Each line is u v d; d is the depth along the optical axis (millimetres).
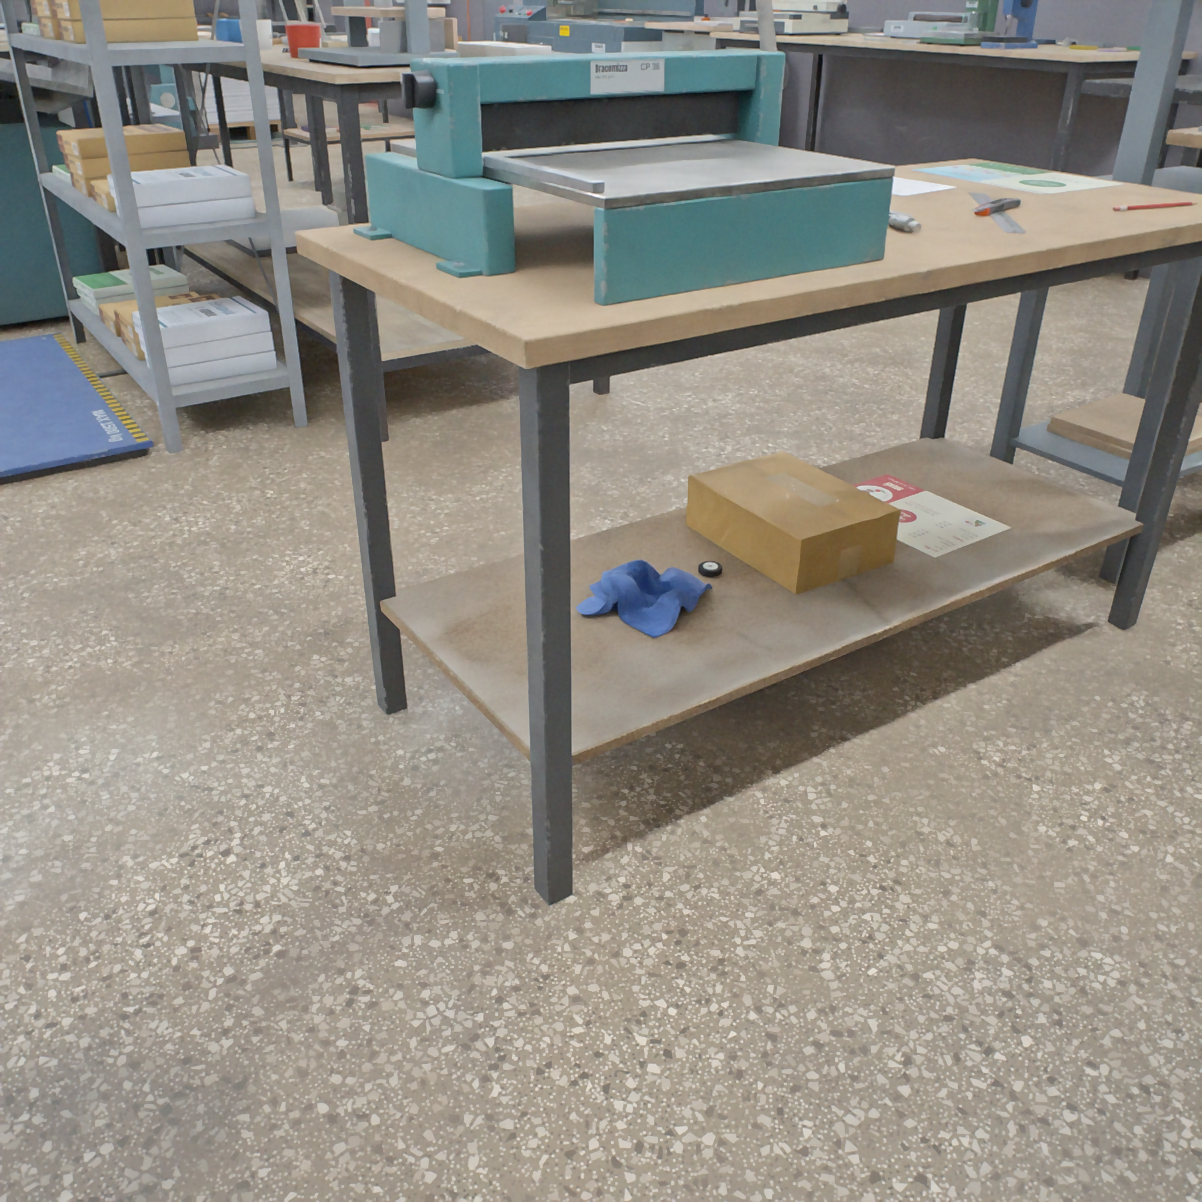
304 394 3245
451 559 2323
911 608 1712
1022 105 4897
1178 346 1996
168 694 1877
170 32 2738
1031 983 1343
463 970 1357
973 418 3104
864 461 2240
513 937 1404
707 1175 1123
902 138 5492
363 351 1531
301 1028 1279
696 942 1399
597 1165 1132
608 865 1521
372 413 1579
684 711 1470
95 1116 1175
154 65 7798
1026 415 3129
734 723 1815
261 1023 1284
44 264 3773
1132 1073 1230
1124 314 4117
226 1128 1165
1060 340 3802
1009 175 1957
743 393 3277
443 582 1777
